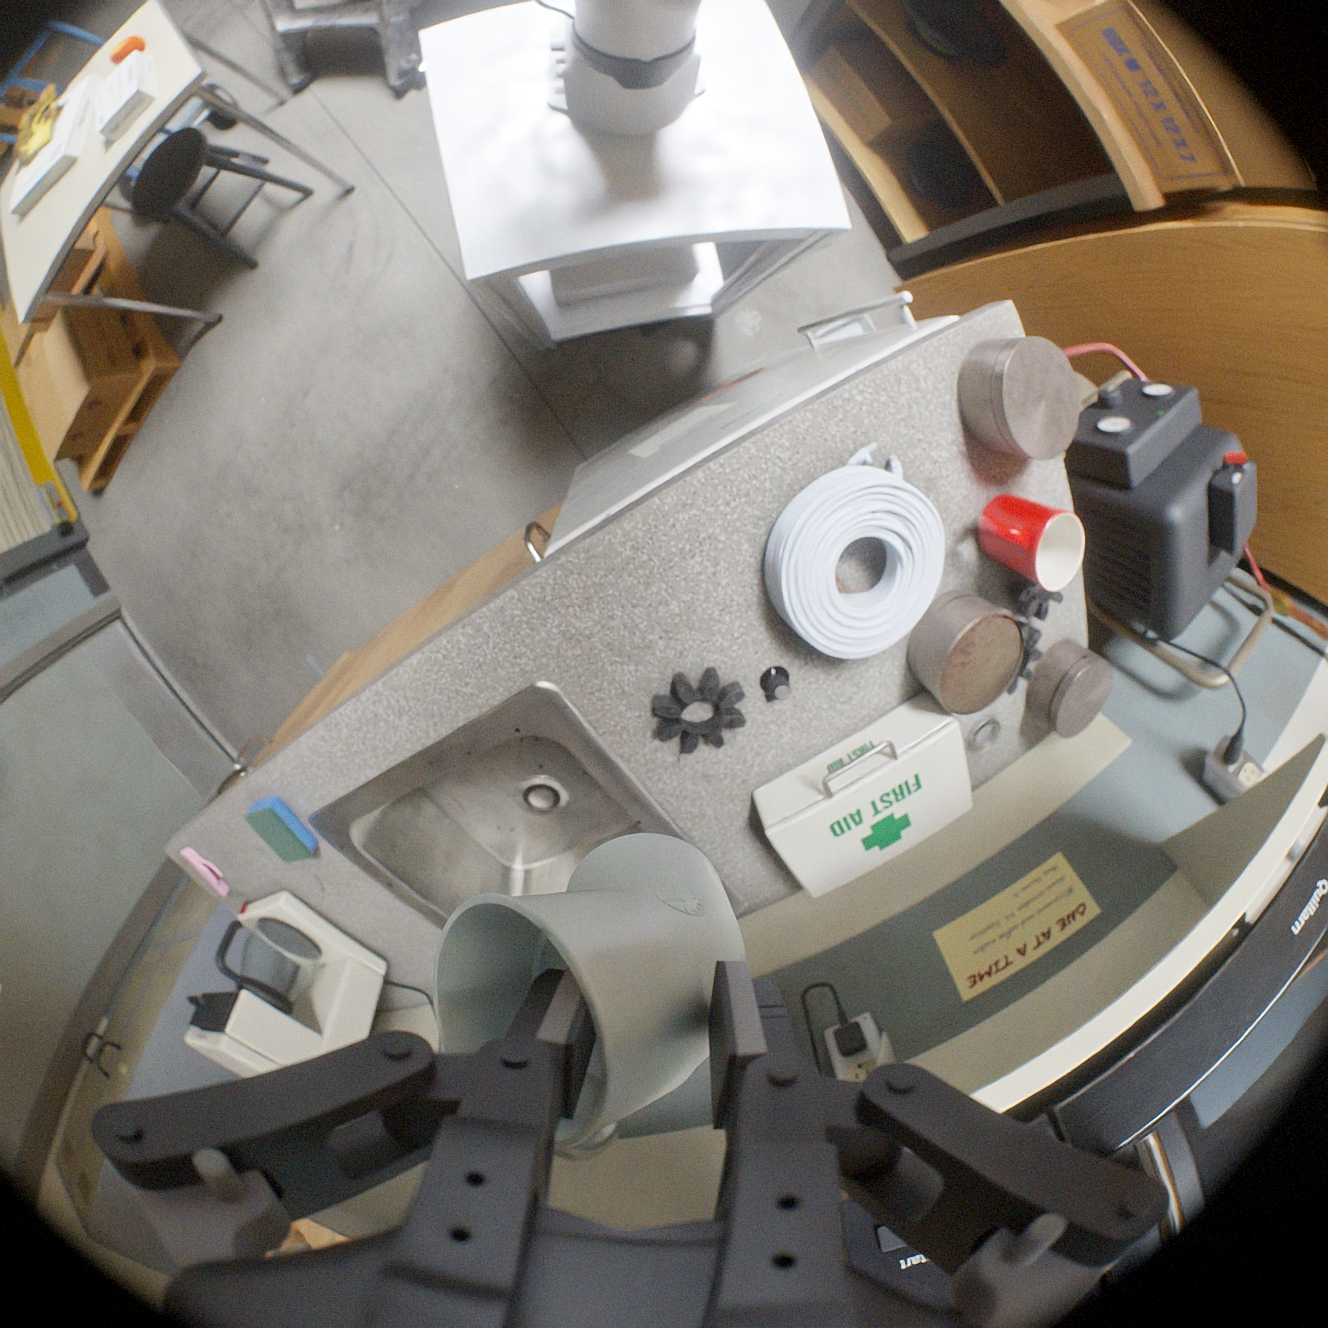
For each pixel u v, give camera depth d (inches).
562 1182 15.42
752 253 41.40
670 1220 11.71
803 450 16.08
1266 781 5.72
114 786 42.65
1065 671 18.22
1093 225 19.73
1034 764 21.62
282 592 54.47
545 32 12.22
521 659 18.94
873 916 21.49
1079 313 21.55
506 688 19.43
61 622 41.83
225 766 62.96
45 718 35.73
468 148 15.23
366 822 24.47
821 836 19.69
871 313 43.76
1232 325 8.84
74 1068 13.86
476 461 49.75
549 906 4.06
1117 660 21.73
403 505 51.19
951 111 18.85
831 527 14.96
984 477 16.39
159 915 38.25
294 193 34.92
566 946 3.44
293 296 40.50
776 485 16.57
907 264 41.01
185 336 40.15
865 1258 2.81
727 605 18.32
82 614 45.69
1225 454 10.57
